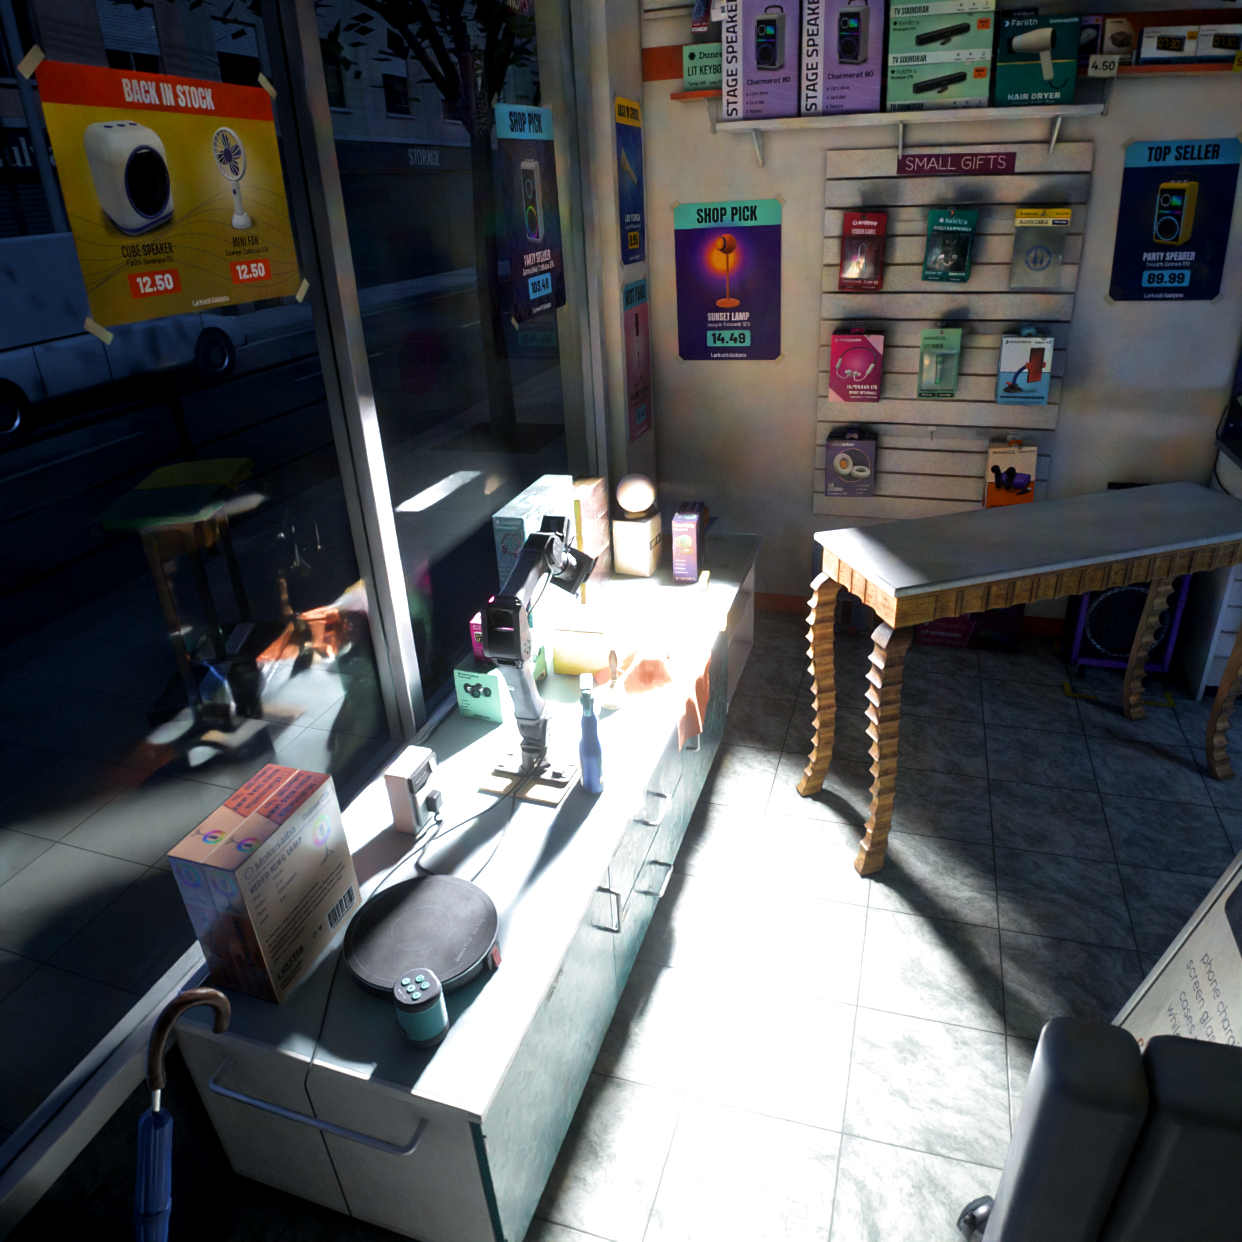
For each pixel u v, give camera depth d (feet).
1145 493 8.552
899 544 7.625
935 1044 6.352
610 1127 5.909
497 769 6.617
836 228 10.537
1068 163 9.493
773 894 7.850
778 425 11.858
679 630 8.690
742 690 11.081
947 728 10.077
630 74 10.090
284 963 4.783
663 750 6.966
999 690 10.760
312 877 4.971
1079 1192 0.858
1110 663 10.515
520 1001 4.743
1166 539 7.452
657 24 10.215
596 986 5.939
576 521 8.955
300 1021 4.671
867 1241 5.130
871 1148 5.665
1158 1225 0.846
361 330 6.011
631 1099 6.095
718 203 10.878
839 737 10.033
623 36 9.749
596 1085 6.209
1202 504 8.202
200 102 4.583
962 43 8.808
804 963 7.120
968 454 11.187
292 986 4.867
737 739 10.104
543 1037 5.011
